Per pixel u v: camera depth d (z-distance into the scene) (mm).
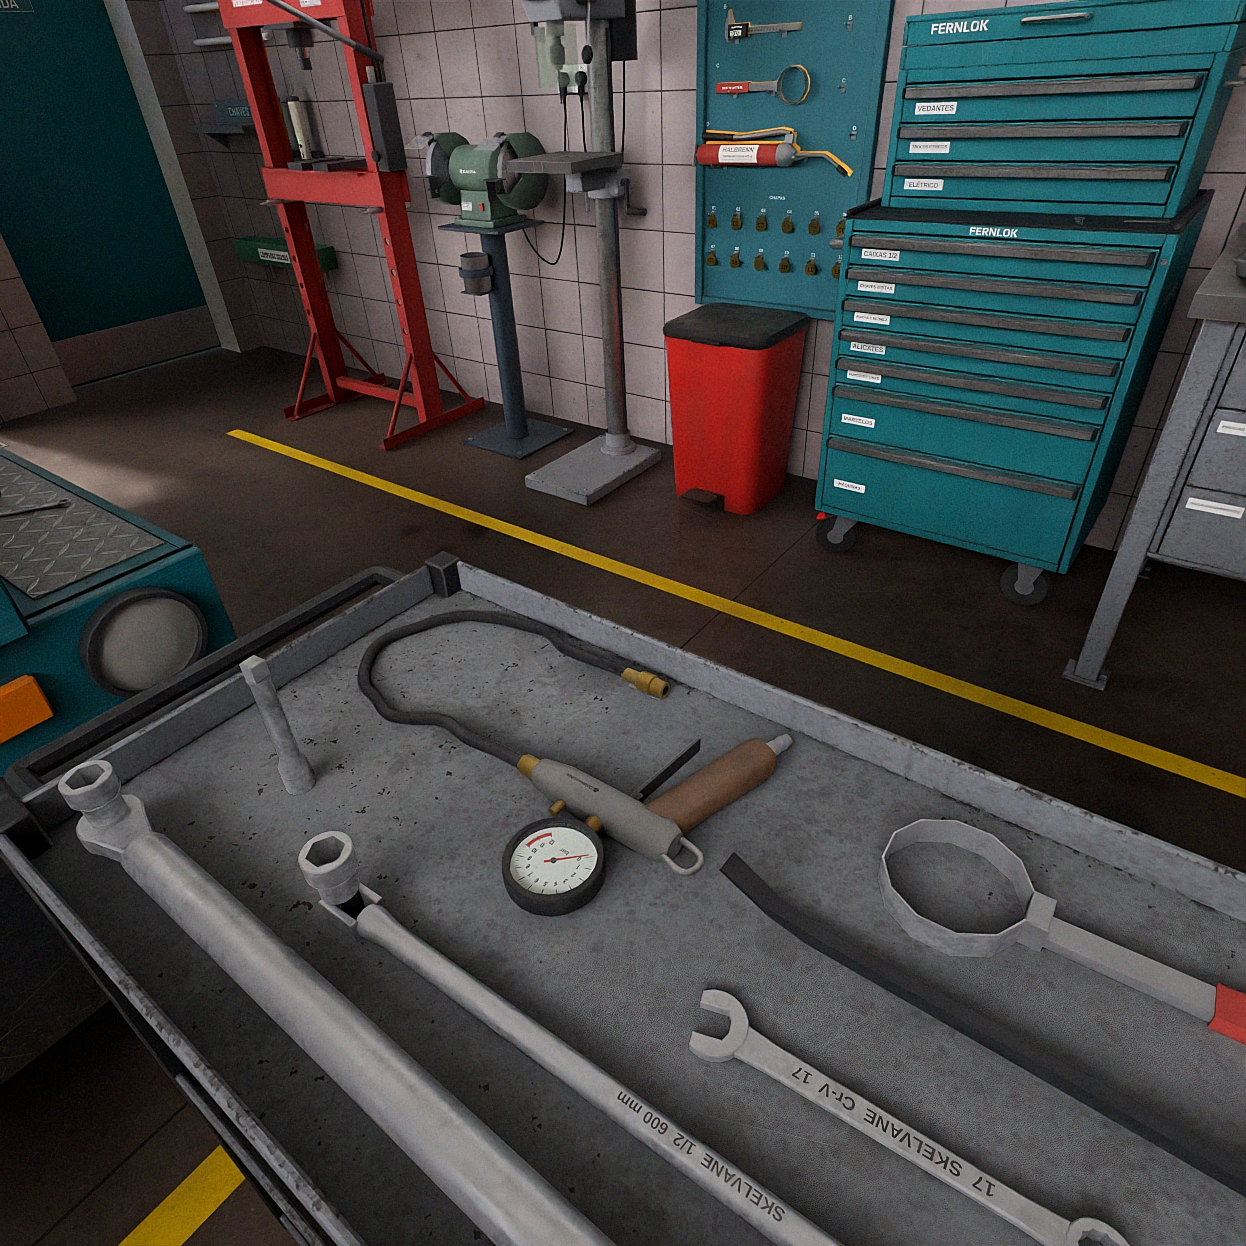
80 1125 1206
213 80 3799
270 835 590
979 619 2125
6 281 3644
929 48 1755
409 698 711
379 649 766
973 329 1844
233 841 588
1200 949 482
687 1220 383
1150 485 1616
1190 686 1869
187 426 3635
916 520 2161
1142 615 2103
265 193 3976
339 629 765
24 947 979
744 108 2379
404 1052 427
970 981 472
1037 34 1636
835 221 2376
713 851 558
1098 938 480
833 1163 400
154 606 1009
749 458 2536
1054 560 1989
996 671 1948
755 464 2554
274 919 531
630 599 2290
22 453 3457
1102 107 1627
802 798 593
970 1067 433
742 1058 438
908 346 1921
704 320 2449
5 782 634
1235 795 1602
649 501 2791
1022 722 1799
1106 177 1652
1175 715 1794
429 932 517
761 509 2699
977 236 1753
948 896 519
